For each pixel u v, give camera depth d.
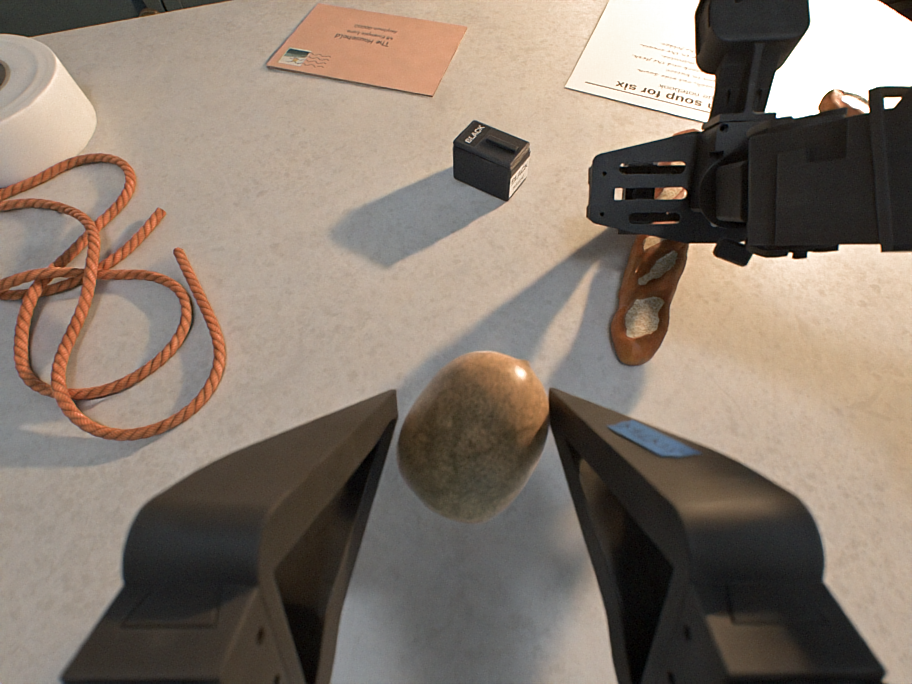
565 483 0.303
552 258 0.392
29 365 0.335
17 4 0.672
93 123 0.463
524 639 0.262
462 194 0.427
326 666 0.097
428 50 0.532
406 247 0.396
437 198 0.424
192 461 0.308
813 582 0.068
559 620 0.267
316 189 0.428
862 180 0.166
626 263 0.390
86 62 0.518
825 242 0.180
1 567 0.277
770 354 0.350
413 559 0.281
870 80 0.516
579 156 0.453
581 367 0.344
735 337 0.357
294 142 0.458
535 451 0.127
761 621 0.063
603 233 0.406
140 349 0.347
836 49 0.545
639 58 0.530
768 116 0.253
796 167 0.183
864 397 0.334
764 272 0.387
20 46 0.437
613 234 0.406
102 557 0.280
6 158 0.404
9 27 0.687
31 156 0.415
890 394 0.336
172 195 0.423
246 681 0.065
